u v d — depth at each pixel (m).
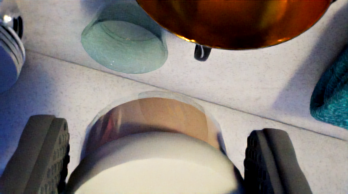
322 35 0.357
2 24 0.333
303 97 0.421
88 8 0.371
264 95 0.426
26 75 0.411
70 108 0.408
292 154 0.154
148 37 0.387
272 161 0.149
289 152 0.154
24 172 0.134
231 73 0.409
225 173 0.147
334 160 0.451
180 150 0.145
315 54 0.375
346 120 0.367
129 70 0.426
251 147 0.168
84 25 0.387
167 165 0.142
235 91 0.428
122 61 0.417
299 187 0.138
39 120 0.158
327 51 0.370
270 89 0.418
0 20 0.330
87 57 0.420
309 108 0.393
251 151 0.164
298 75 0.398
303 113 0.440
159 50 0.398
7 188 0.128
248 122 0.446
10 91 0.401
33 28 0.399
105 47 0.405
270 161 0.149
